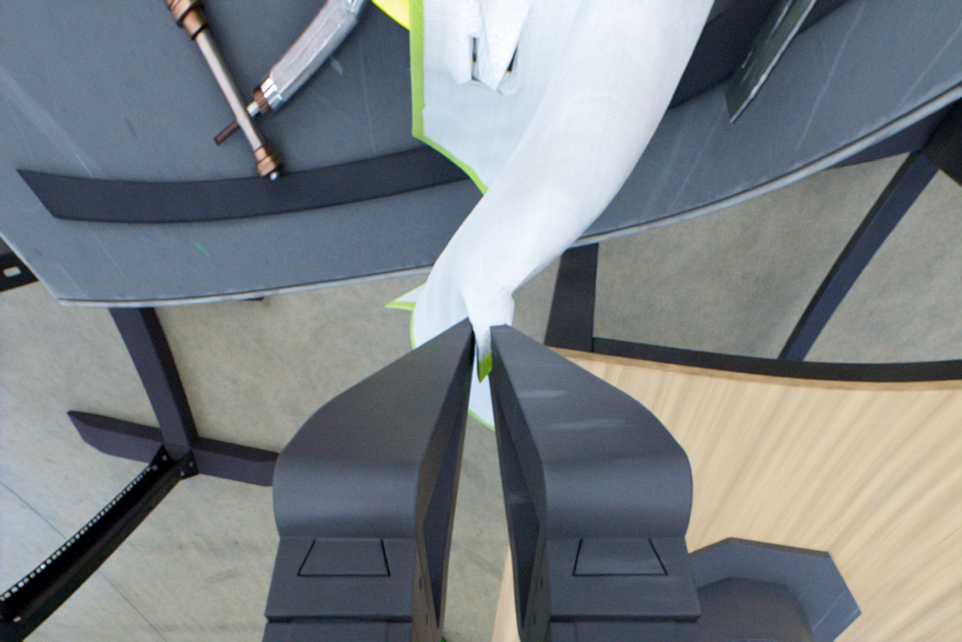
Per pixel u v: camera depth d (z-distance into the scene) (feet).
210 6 1.069
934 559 1.591
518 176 0.458
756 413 1.352
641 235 3.473
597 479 0.235
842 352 3.798
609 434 0.255
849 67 0.998
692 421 1.392
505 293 0.399
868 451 1.386
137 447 5.139
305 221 1.206
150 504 4.642
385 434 0.260
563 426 0.264
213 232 1.260
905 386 1.305
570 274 1.710
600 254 3.569
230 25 1.071
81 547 4.335
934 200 3.347
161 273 1.346
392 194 1.136
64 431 5.426
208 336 4.431
